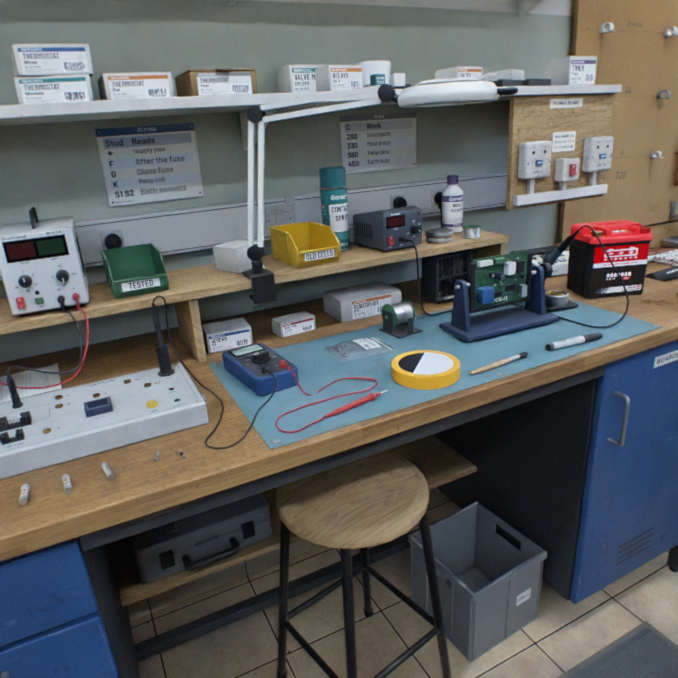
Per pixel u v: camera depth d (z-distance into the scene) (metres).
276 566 1.755
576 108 1.452
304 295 1.532
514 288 1.217
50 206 1.190
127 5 1.143
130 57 1.174
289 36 1.310
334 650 1.452
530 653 1.403
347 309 1.329
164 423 0.867
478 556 1.669
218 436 0.862
